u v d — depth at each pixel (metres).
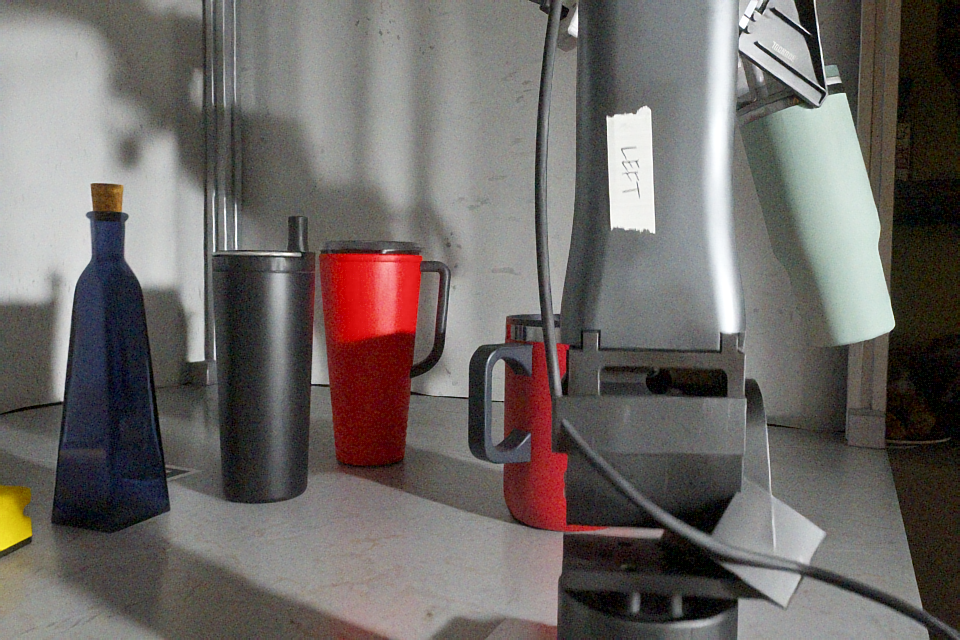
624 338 0.253
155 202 1.195
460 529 0.555
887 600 0.229
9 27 0.989
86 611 0.416
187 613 0.415
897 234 1.831
